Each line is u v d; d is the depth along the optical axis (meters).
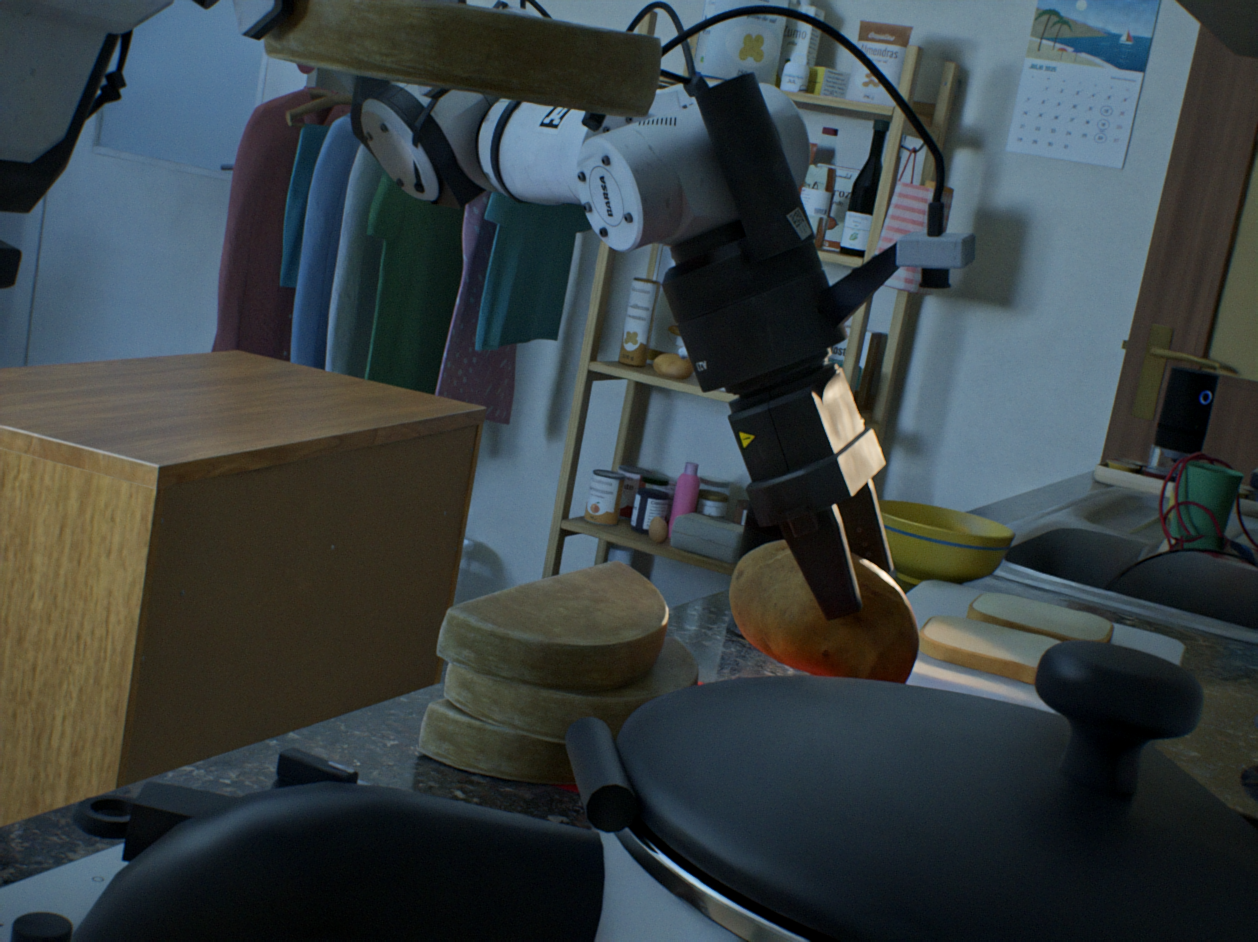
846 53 3.799
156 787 0.495
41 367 2.415
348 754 0.860
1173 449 2.418
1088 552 1.910
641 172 0.943
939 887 0.220
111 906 0.246
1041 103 3.613
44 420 2.062
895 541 1.468
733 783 0.243
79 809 0.485
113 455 1.948
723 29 3.622
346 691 2.527
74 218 4.612
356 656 2.532
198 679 2.122
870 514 1.040
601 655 0.849
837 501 0.955
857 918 0.215
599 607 0.885
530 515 4.240
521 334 3.835
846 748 0.259
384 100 1.151
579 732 0.264
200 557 2.063
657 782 0.246
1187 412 2.407
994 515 1.929
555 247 3.893
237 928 0.241
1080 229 3.601
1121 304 3.574
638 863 0.241
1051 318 3.640
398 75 0.568
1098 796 0.256
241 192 3.863
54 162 1.147
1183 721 0.254
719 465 4.005
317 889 0.242
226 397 2.439
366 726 0.904
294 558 2.285
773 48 3.677
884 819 0.235
